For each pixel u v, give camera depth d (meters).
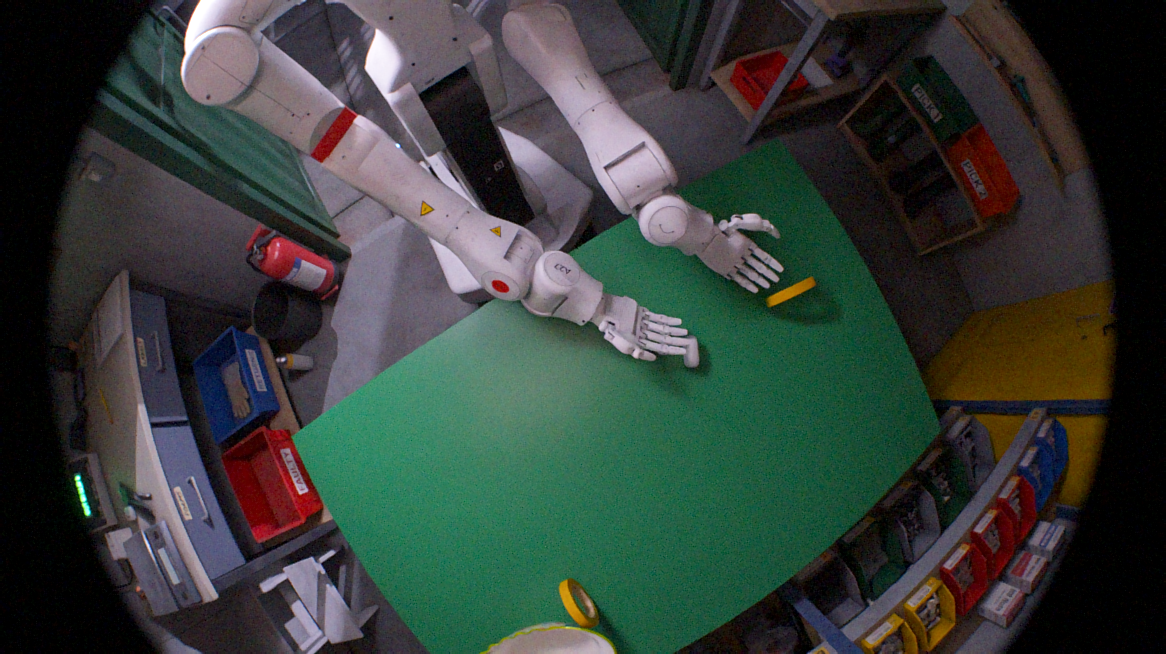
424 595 0.687
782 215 0.792
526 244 0.612
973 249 1.415
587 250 0.781
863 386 0.742
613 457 0.729
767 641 0.781
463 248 0.566
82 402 0.594
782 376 0.747
